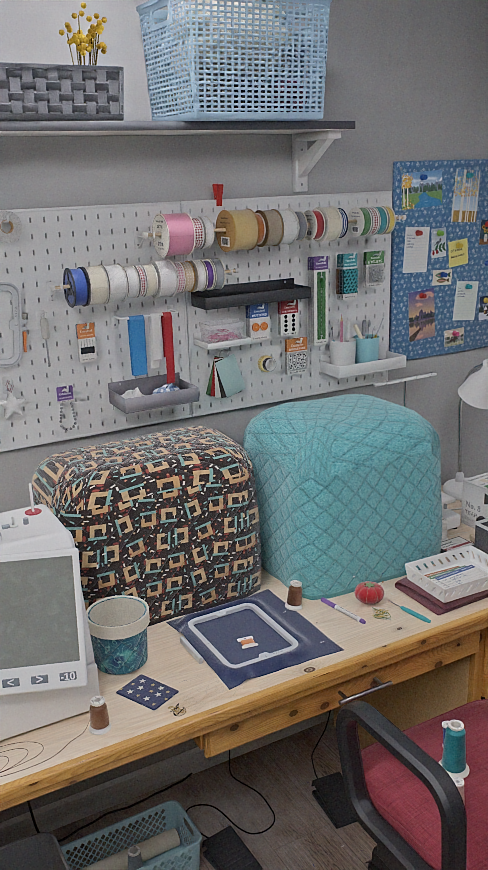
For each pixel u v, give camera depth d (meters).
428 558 2.051
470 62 2.355
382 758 1.798
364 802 1.683
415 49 2.254
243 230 1.960
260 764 2.546
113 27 1.853
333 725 2.714
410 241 2.395
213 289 2.115
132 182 1.965
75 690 1.562
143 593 1.859
